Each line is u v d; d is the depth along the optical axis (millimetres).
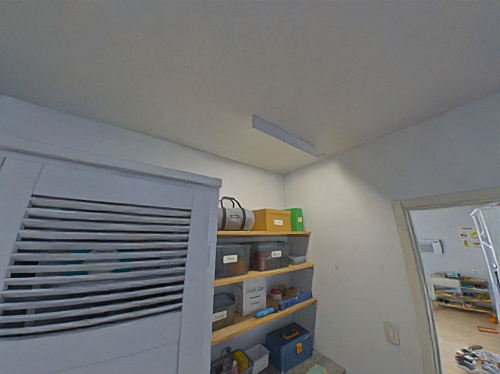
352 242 1218
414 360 801
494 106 710
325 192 1490
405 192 996
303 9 482
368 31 529
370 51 595
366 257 1120
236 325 966
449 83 698
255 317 1063
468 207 3486
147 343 393
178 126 1087
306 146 1257
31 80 692
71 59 617
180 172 553
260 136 1200
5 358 245
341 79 724
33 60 600
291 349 1131
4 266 284
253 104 891
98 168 441
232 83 760
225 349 1127
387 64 641
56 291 325
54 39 535
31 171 344
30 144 347
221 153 1474
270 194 1803
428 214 4093
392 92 778
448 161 846
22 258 309
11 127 758
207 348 488
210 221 604
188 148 1357
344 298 1189
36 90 751
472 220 3396
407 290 901
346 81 733
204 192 596
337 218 1352
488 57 554
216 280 944
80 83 734
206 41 580
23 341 271
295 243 1682
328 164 1512
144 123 1051
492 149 706
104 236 404
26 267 304
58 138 875
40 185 349
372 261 1084
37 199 340
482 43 510
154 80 739
